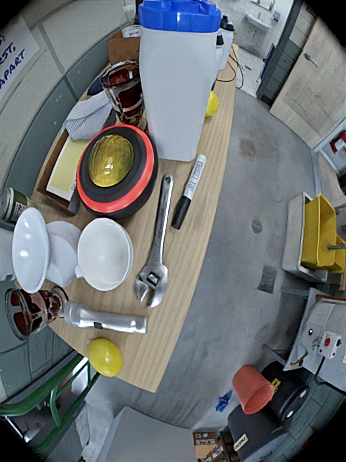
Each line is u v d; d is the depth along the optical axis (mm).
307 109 930
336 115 596
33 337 357
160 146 260
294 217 1058
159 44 96
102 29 256
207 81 130
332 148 997
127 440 514
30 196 311
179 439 669
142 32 93
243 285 1105
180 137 231
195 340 1047
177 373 996
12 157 208
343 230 679
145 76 134
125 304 259
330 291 718
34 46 101
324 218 892
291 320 1015
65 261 209
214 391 941
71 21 139
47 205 294
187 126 205
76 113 286
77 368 983
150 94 158
